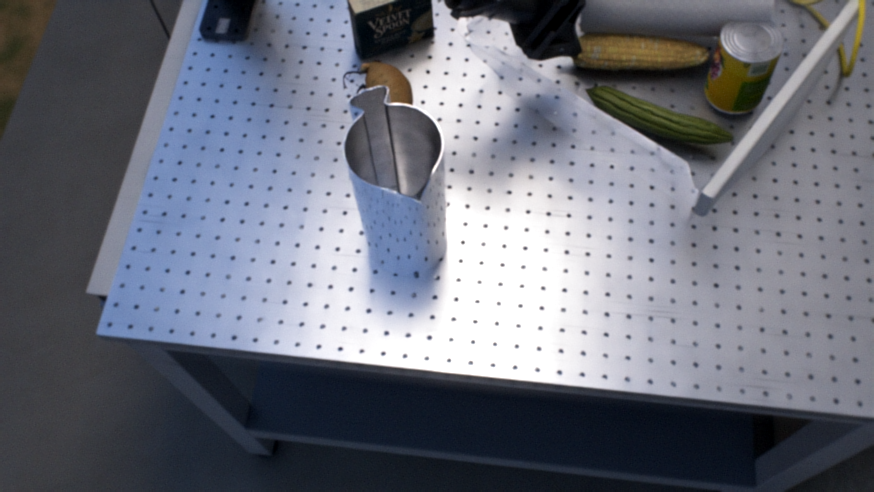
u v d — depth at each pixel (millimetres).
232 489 1604
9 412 1684
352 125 851
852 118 1086
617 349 954
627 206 1037
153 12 2148
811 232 1014
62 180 1928
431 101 1116
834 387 928
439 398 1429
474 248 1017
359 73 1084
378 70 1057
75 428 1666
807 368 939
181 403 1683
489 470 1608
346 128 1100
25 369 1724
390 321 977
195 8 1204
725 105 1073
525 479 1599
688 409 1409
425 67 1142
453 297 988
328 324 977
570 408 1415
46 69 2074
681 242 1013
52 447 1650
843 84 1110
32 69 2075
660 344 956
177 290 1002
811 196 1036
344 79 1136
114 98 2029
